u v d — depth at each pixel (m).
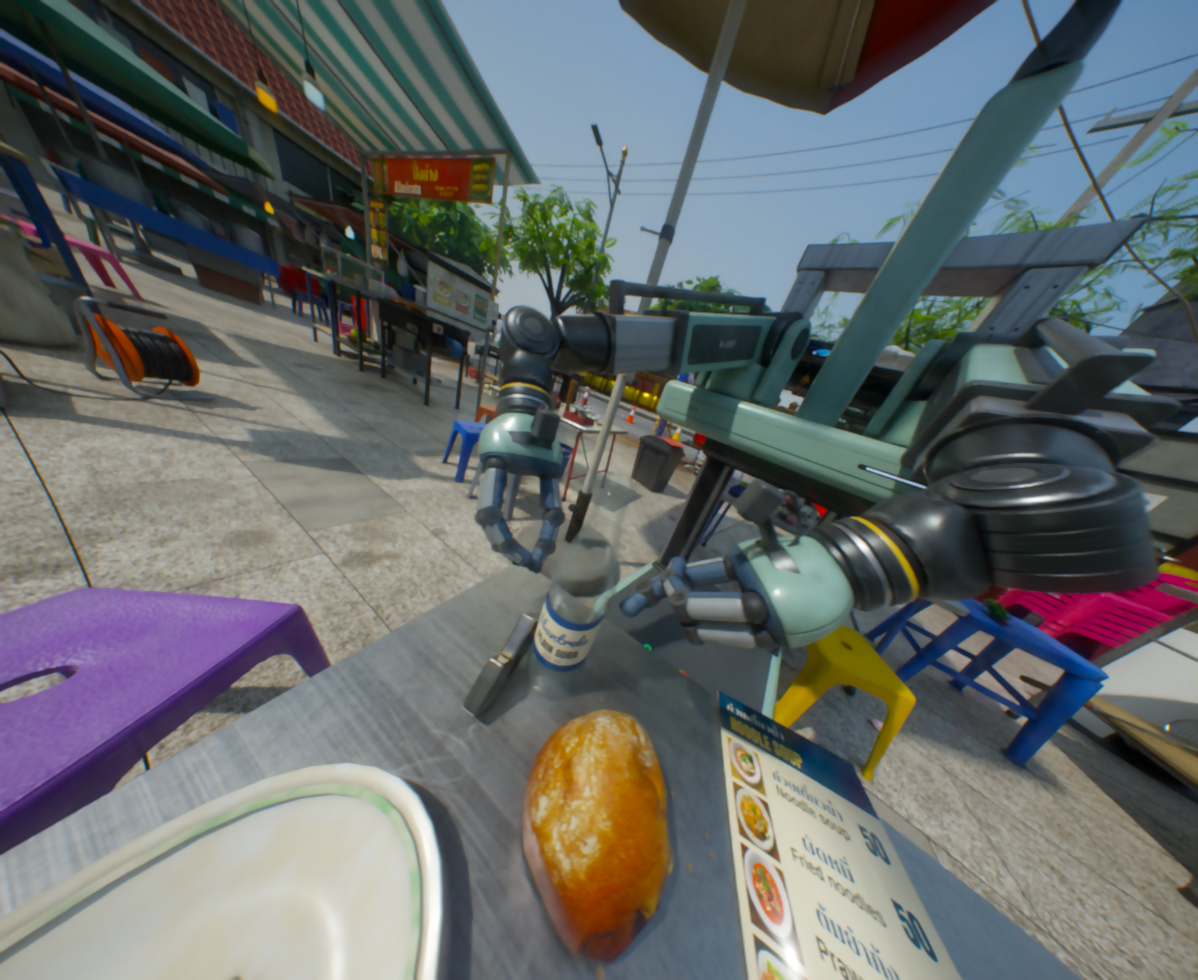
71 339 1.562
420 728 0.212
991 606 1.172
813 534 0.195
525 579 0.382
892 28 1.169
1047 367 0.280
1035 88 0.428
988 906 0.246
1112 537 0.140
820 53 1.279
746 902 0.192
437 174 2.795
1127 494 0.138
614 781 0.173
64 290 1.666
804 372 4.745
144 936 0.135
